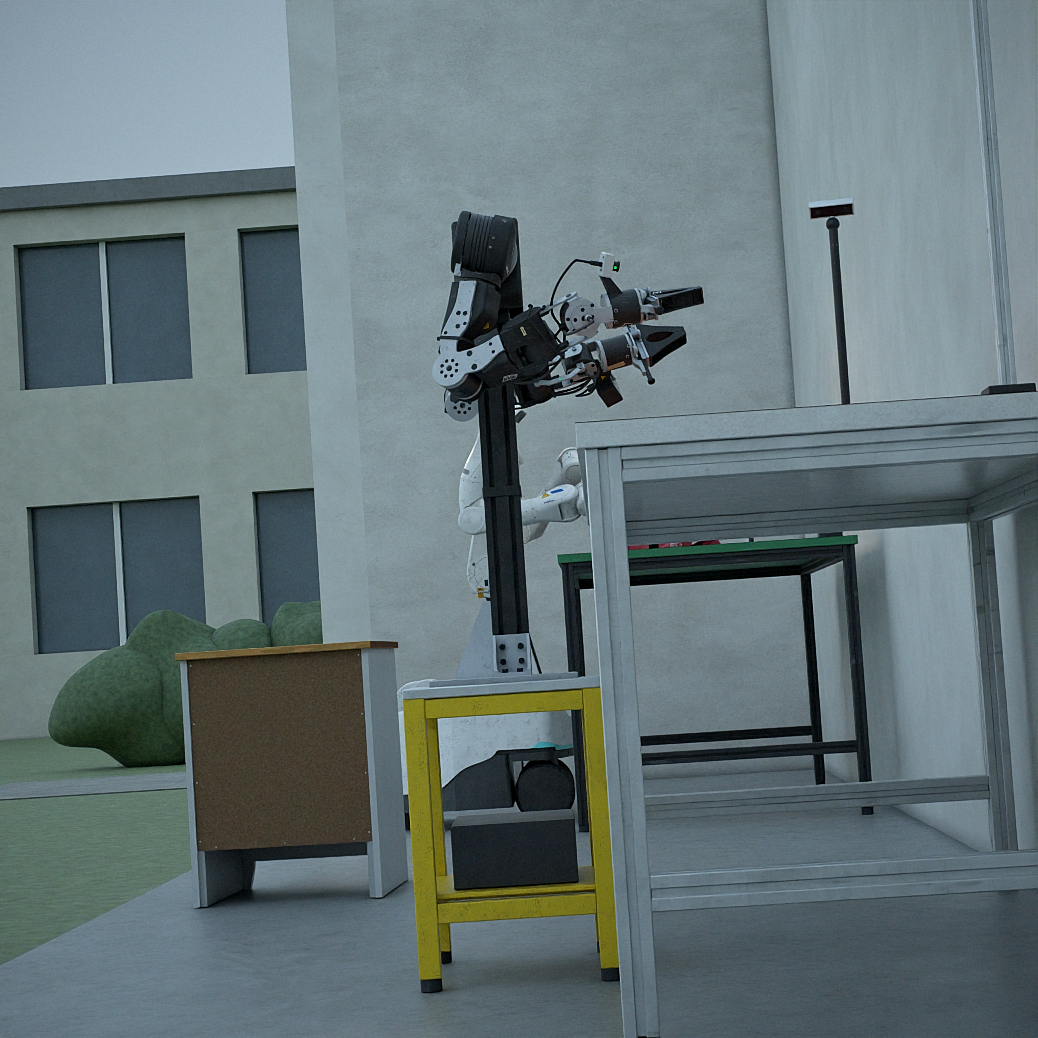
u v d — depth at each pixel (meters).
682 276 9.149
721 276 9.142
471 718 6.942
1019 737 4.515
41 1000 3.650
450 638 9.100
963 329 4.864
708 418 2.830
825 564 7.065
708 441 2.839
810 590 7.915
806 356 8.480
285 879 5.573
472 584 7.108
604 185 9.184
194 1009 3.438
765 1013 3.052
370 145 9.235
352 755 4.974
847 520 4.418
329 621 9.125
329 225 9.222
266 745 4.993
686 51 9.203
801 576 7.920
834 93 6.988
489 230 3.505
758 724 9.028
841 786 4.377
